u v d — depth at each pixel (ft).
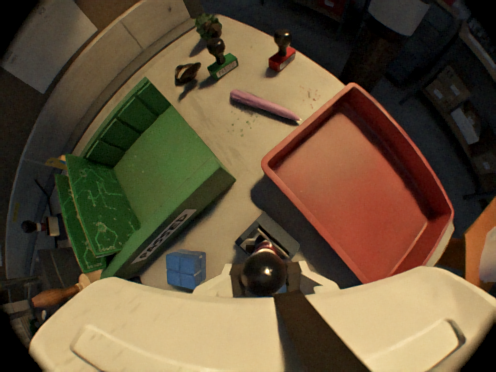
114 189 0.703
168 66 0.907
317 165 0.690
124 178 0.781
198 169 0.515
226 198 0.726
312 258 0.647
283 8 4.667
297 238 0.668
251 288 0.282
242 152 0.749
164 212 0.491
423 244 0.511
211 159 0.497
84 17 0.444
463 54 1.498
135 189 0.761
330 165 0.683
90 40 0.622
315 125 0.673
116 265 0.485
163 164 0.760
